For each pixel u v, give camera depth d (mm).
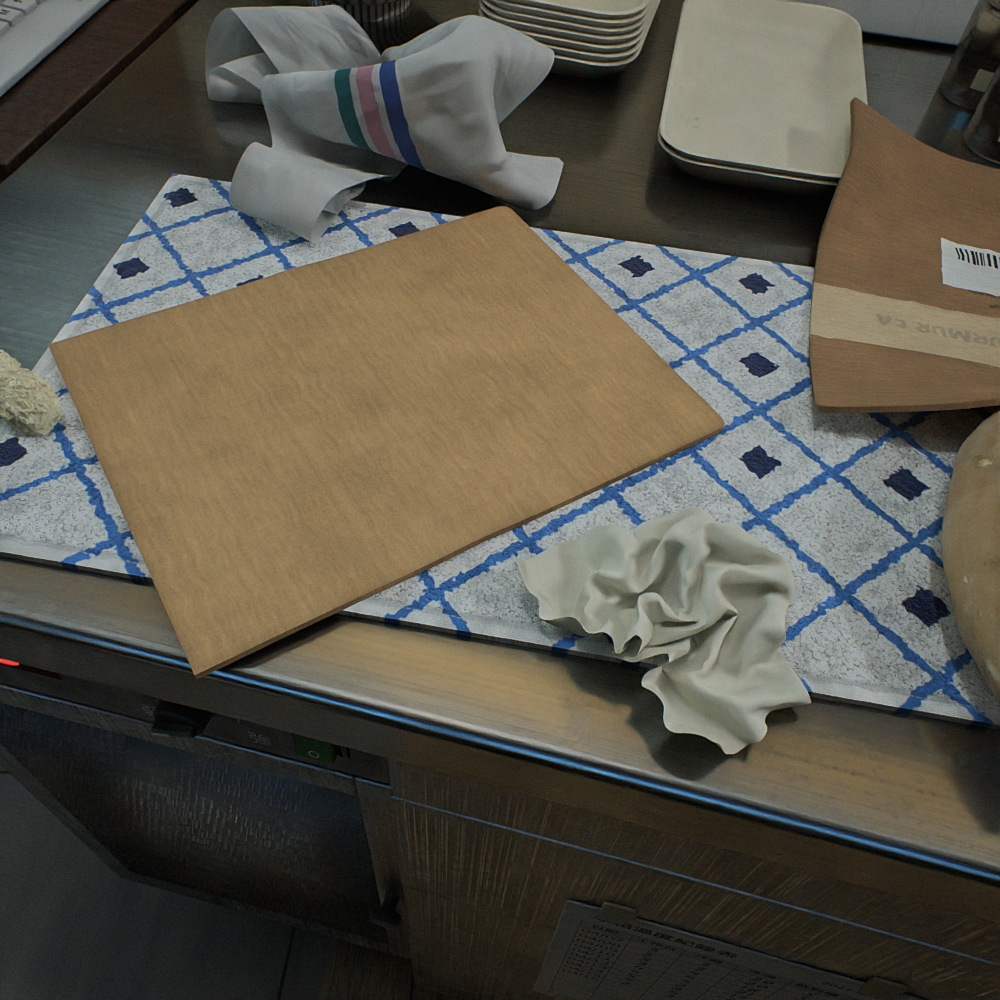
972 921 390
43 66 636
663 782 337
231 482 403
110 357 448
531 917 574
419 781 427
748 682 358
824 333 491
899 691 361
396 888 686
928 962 447
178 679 366
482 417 437
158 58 653
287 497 400
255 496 399
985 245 557
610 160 604
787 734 351
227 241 519
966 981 454
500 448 425
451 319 481
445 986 853
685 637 364
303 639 365
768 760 344
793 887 413
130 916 1024
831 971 501
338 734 371
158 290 489
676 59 642
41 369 446
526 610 375
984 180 605
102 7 696
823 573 395
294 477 407
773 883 416
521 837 455
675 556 368
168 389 437
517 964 696
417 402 440
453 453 420
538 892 525
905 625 381
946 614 385
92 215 533
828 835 331
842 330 493
